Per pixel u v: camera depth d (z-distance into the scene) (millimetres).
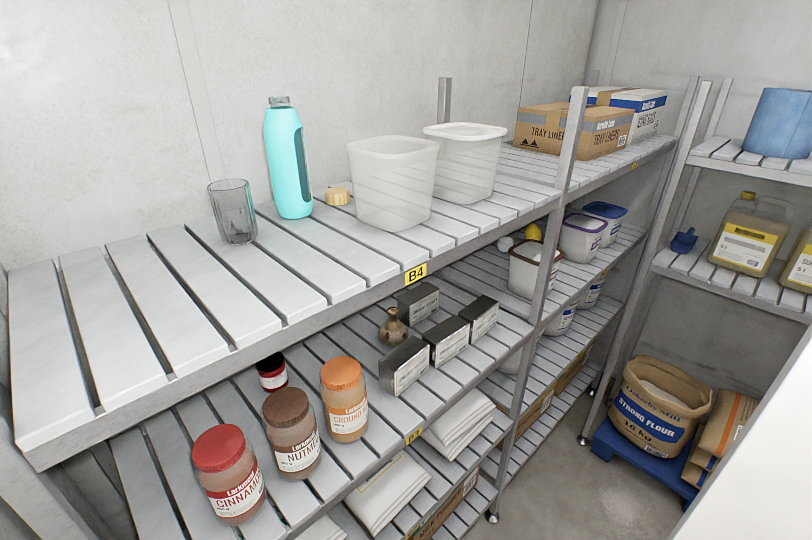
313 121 942
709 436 1507
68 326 463
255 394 907
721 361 1811
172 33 683
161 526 645
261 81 823
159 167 748
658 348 2017
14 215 620
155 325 465
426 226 739
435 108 1215
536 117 1241
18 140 592
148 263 602
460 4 1131
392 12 983
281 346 498
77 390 373
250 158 868
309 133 947
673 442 1699
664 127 1663
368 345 1061
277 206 750
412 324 1128
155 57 679
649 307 1884
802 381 258
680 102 1589
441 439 1133
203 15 706
